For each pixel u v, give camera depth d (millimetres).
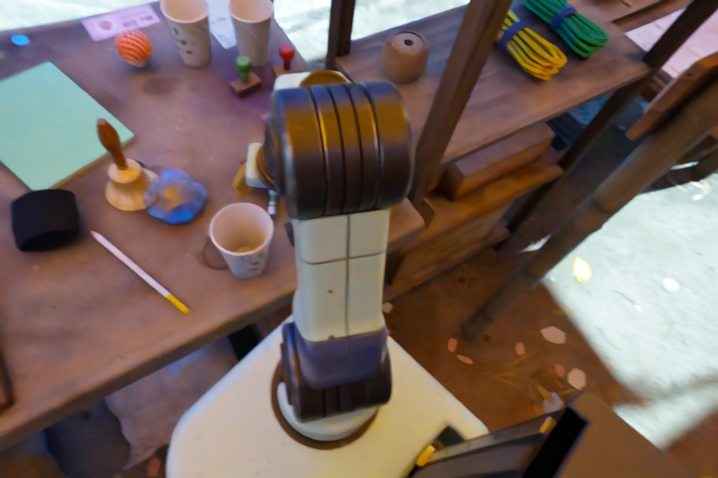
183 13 874
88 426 1342
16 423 592
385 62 892
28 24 2061
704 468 1475
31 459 1173
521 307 1661
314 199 242
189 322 670
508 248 1774
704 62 624
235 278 709
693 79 636
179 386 1240
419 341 1560
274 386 501
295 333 360
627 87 1077
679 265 1817
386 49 880
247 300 695
